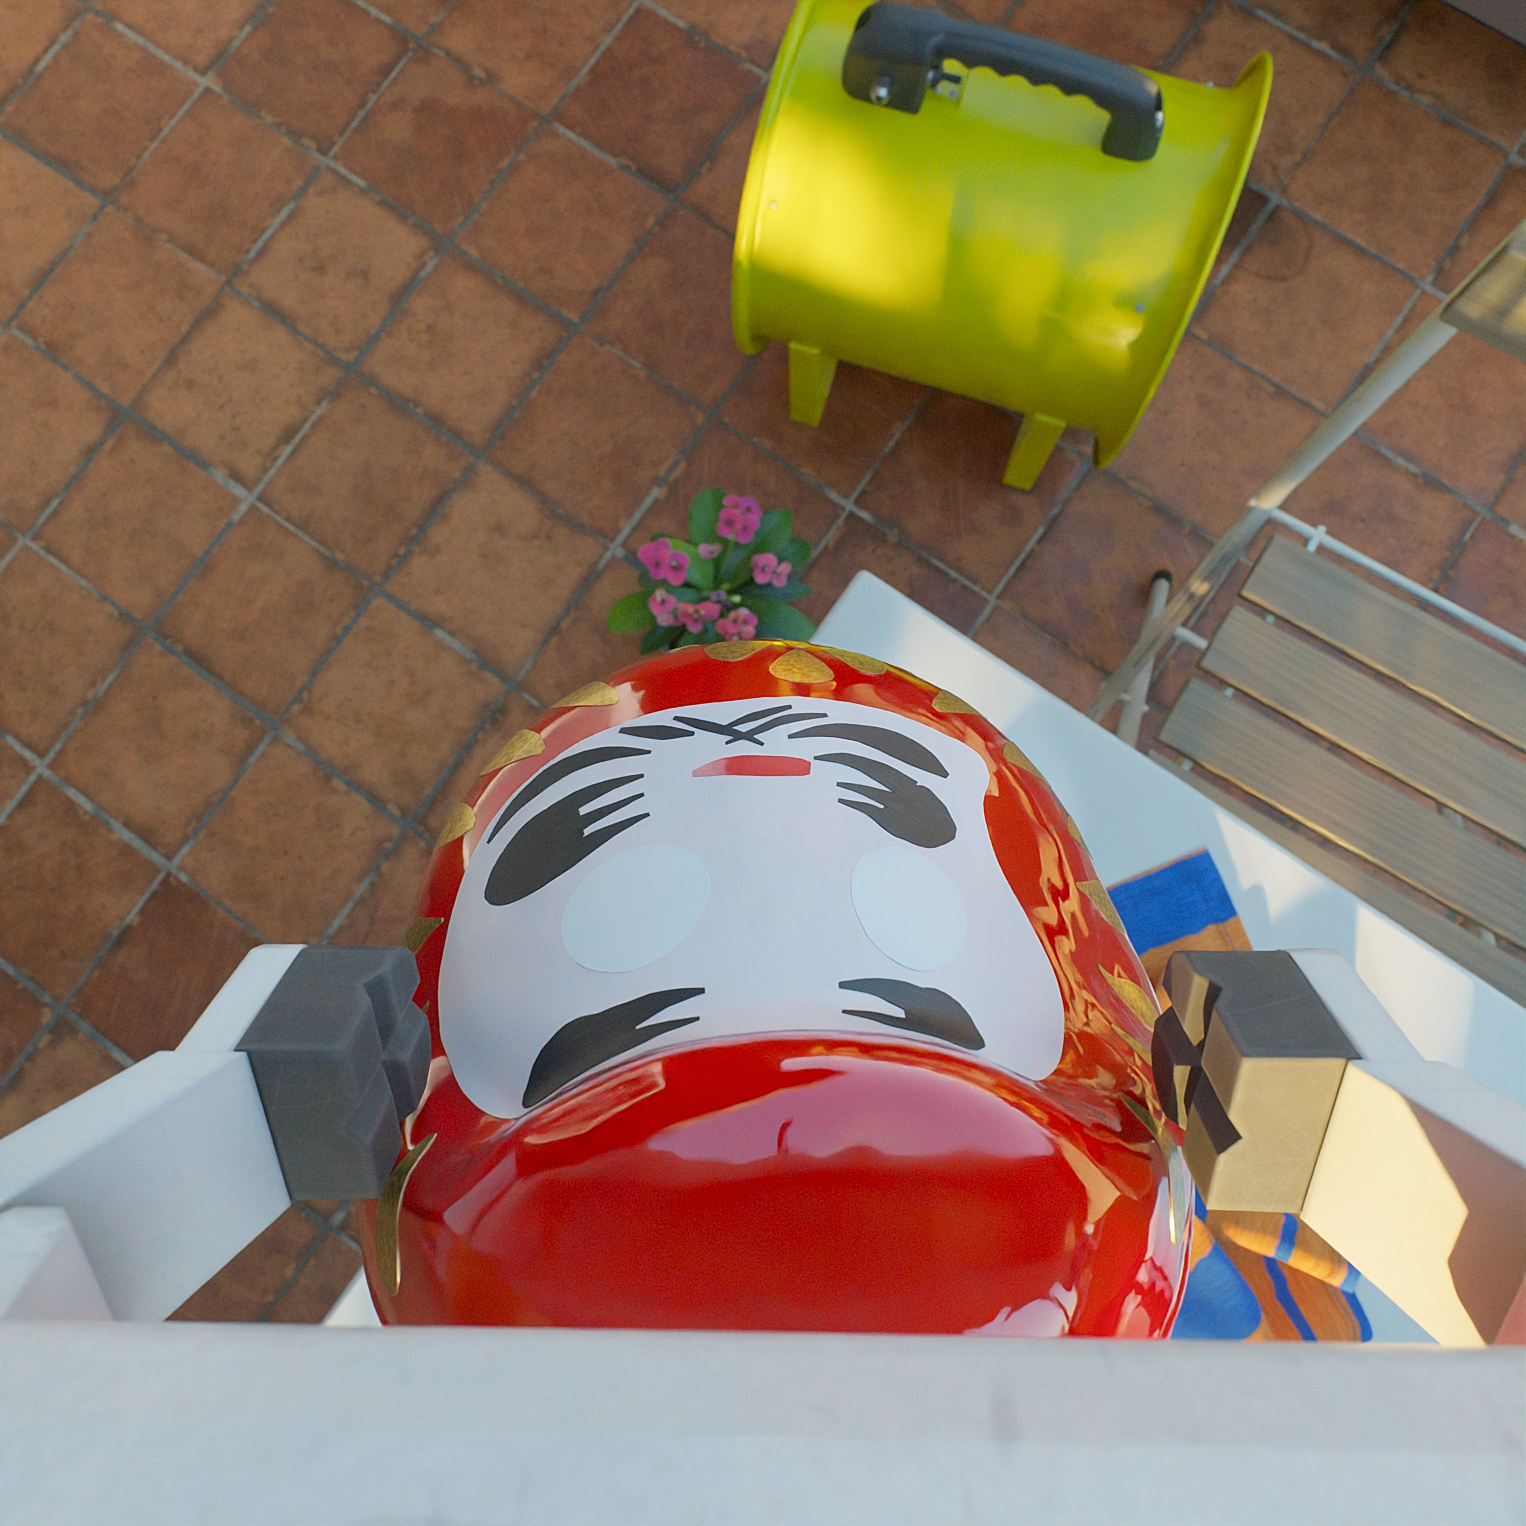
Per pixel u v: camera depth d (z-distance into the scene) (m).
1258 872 0.471
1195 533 1.244
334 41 1.383
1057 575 1.246
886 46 0.850
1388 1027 0.089
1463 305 0.572
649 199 1.333
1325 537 0.788
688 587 1.088
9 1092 1.229
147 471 1.319
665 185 1.334
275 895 1.243
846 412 1.284
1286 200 1.291
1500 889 0.739
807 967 0.100
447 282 1.332
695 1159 0.082
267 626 1.285
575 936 0.108
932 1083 0.084
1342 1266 0.420
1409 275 1.273
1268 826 0.752
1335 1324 0.432
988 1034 0.101
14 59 1.403
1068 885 0.126
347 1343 0.056
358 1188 0.096
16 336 1.352
